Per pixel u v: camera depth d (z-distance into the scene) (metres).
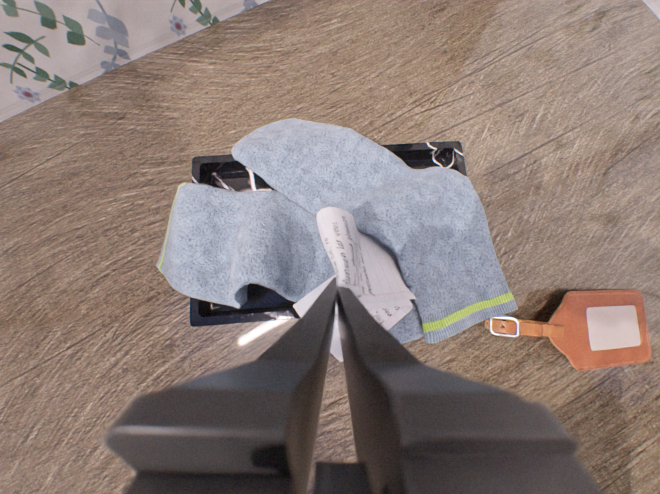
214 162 0.179
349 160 0.171
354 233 0.131
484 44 0.238
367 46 0.235
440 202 0.167
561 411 0.188
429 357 0.192
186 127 0.218
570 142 0.223
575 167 0.220
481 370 0.192
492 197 0.214
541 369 0.192
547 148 0.222
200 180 0.178
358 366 0.060
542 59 0.237
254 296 0.180
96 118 0.218
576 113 0.228
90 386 0.184
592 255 0.208
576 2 0.249
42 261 0.197
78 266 0.197
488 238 0.167
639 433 0.186
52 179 0.208
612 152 0.223
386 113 0.224
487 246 0.166
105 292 0.195
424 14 0.242
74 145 0.213
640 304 0.198
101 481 0.174
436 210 0.165
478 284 0.162
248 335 0.192
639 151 0.224
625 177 0.219
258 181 0.194
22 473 0.174
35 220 0.202
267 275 0.138
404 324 0.154
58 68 0.204
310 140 0.176
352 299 0.086
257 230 0.151
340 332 0.093
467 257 0.166
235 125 0.219
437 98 0.227
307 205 0.177
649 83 0.235
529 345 0.195
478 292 0.161
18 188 0.206
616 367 0.194
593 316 0.187
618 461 0.183
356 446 0.068
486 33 0.240
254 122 0.220
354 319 0.073
